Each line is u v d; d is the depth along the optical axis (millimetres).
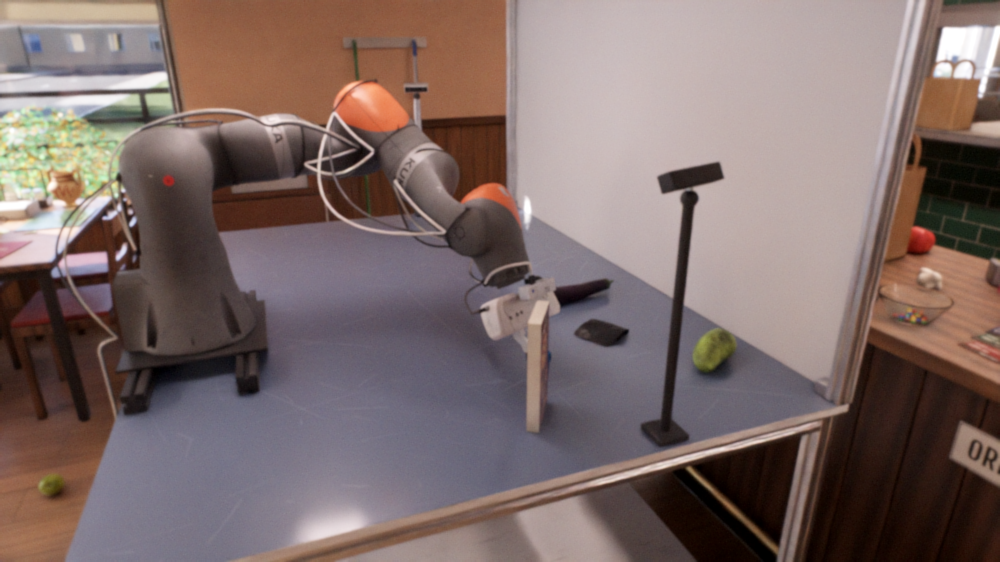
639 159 1727
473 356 1365
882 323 1377
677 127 1551
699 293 1556
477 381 1264
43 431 2620
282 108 3785
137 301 1279
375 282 1800
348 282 1802
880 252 1063
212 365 1338
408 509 916
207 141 1288
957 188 3415
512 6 2375
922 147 3564
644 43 1634
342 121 1337
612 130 1840
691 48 1463
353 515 905
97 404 2816
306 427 1116
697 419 1128
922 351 1262
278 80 3726
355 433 1097
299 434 1096
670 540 1703
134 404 1155
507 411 1159
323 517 902
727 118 1381
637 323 1519
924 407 1326
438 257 2008
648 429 1080
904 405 1369
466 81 4137
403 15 3859
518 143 2532
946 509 1311
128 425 1127
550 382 1257
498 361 1343
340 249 2097
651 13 1589
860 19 1050
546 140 2278
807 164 1193
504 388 1237
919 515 1371
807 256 1222
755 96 1294
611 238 1929
